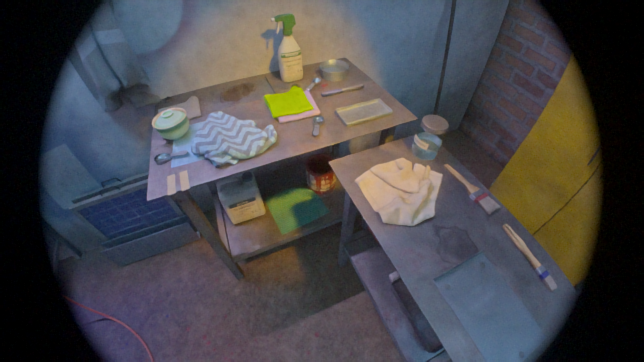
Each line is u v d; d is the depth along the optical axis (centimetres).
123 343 110.5
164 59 94.1
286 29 94.2
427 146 78.2
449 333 49.2
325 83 108.4
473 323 49.9
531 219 135.5
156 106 99.7
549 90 137.4
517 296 53.1
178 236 142.1
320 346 114.2
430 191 74.1
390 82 152.3
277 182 149.8
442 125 74.8
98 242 144.6
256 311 125.0
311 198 141.0
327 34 115.2
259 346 114.1
